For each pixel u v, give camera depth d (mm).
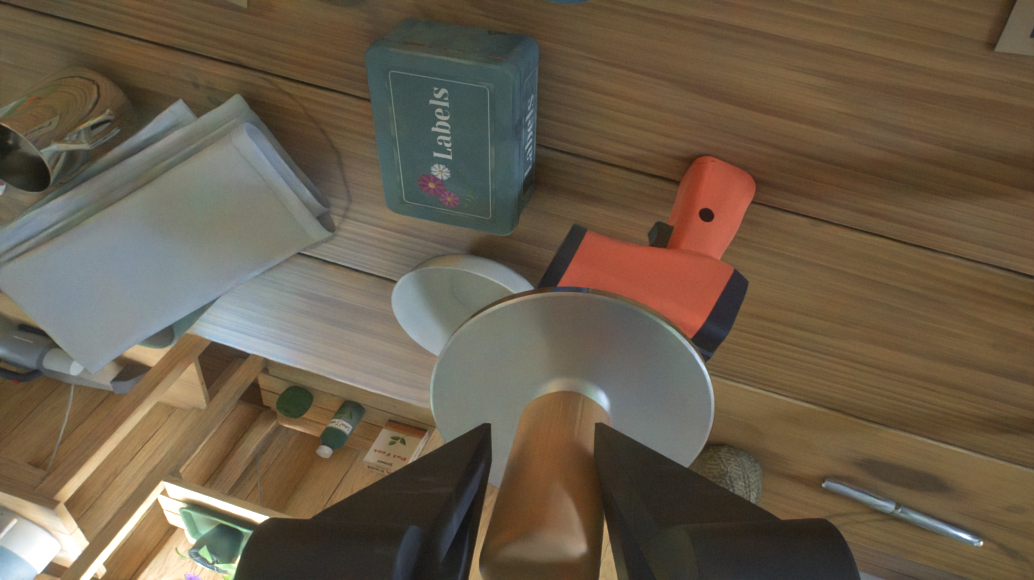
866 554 2079
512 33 493
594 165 546
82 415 2246
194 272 600
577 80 503
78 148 560
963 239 503
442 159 515
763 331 609
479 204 534
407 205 554
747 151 503
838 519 753
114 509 1935
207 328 839
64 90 584
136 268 604
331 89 571
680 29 460
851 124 470
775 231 540
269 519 112
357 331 764
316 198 609
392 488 139
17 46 626
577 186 563
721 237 467
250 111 579
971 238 501
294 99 582
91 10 579
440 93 479
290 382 2080
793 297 577
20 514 1700
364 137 588
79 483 1721
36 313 620
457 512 143
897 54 434
